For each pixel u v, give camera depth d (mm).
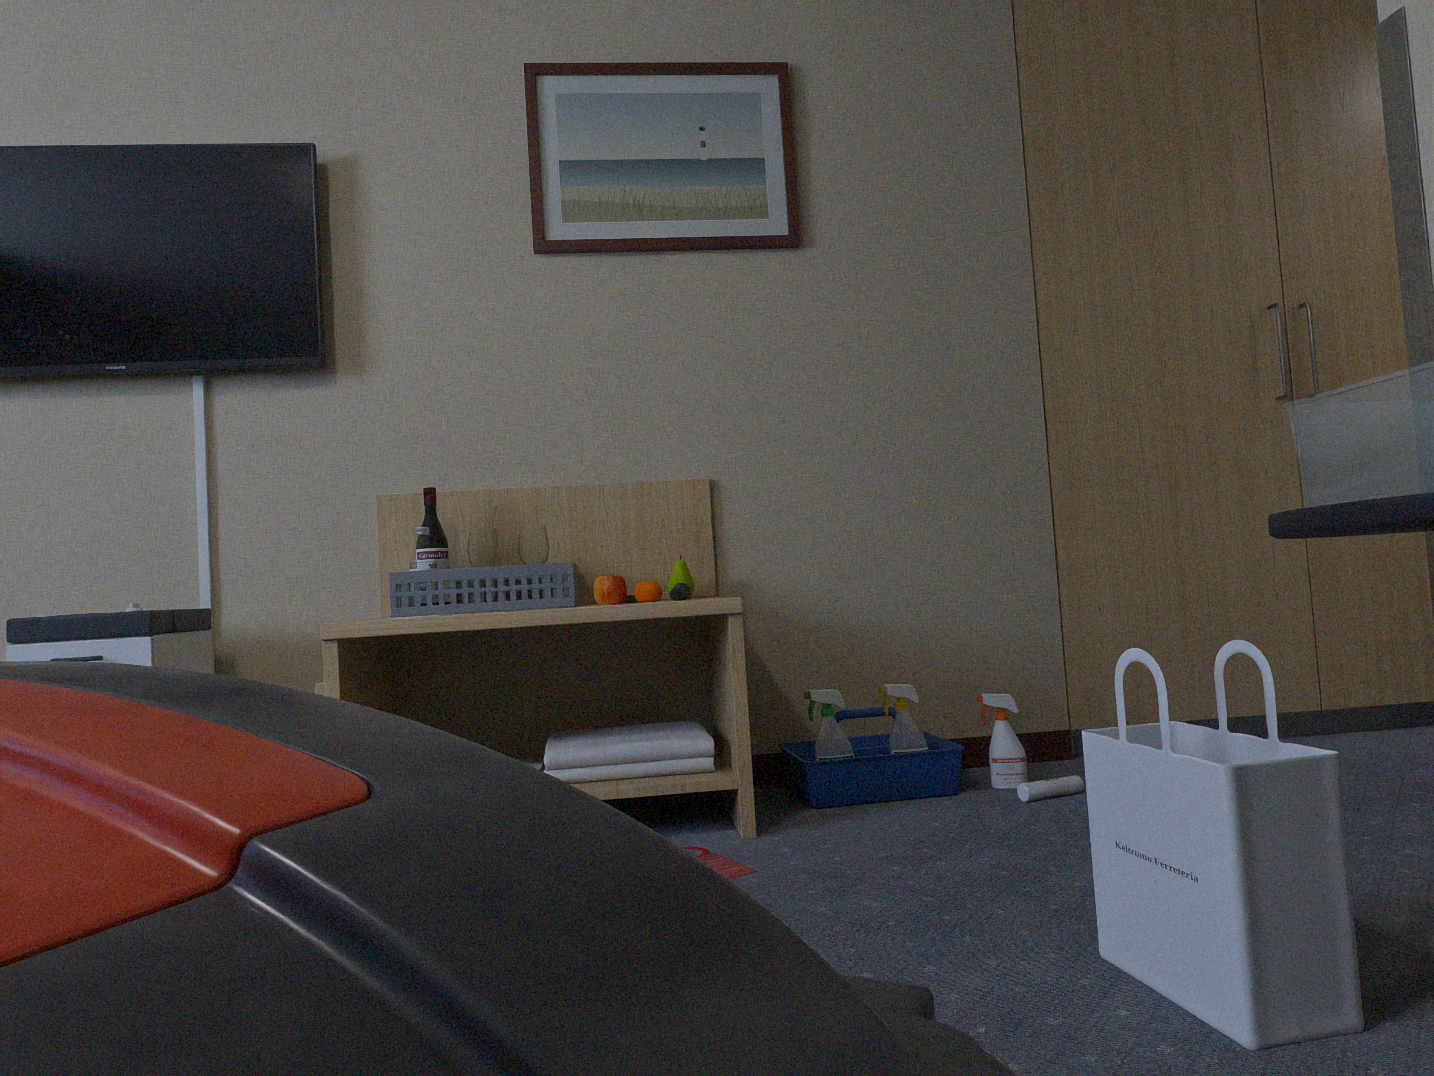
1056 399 2508
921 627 2430
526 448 2354
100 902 107
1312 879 978
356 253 2338
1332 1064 919
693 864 147
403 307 2342
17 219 2193
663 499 2362
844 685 2401
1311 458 2573
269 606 2270
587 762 1921
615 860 139
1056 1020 1043
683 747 1947
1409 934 1216
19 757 137
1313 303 2600
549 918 119
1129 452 2520
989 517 2466
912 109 2508
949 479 2460
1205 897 1006
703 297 2421
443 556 2178
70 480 2240
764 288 2439
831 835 1857
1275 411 2570
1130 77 2582
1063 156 2549
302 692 185
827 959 1249
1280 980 964
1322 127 2633
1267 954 963
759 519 2403
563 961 112
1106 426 2518
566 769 1928
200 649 2074
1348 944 980
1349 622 2557
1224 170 2595
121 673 195
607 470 2371
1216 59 2612
